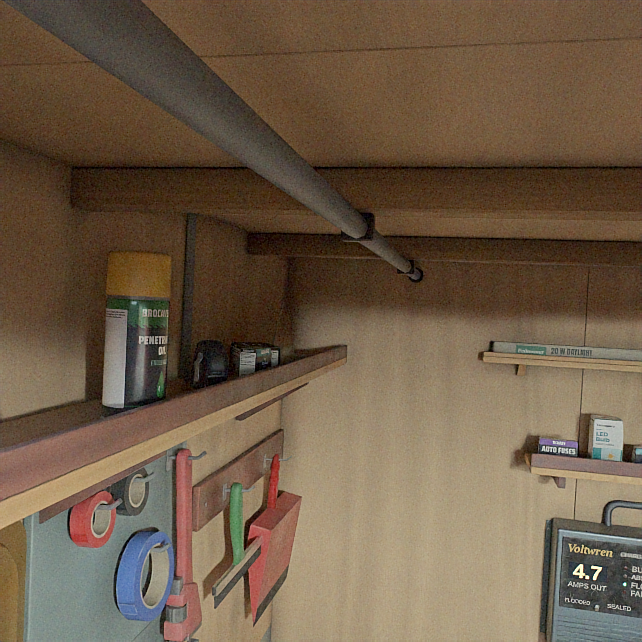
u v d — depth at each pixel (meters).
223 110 0.248
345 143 0.535
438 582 1.518
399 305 1.530
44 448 0.413
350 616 1.569
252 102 0.436
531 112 0.428
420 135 0.499
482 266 1.485
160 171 0.669
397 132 0.494
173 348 0.971
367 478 1.554
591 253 1.133
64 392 0.705
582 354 1.395
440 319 1.509
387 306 1.537
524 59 0.339
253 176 0.646
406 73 0.368
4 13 0.314
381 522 1.548
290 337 1.237
